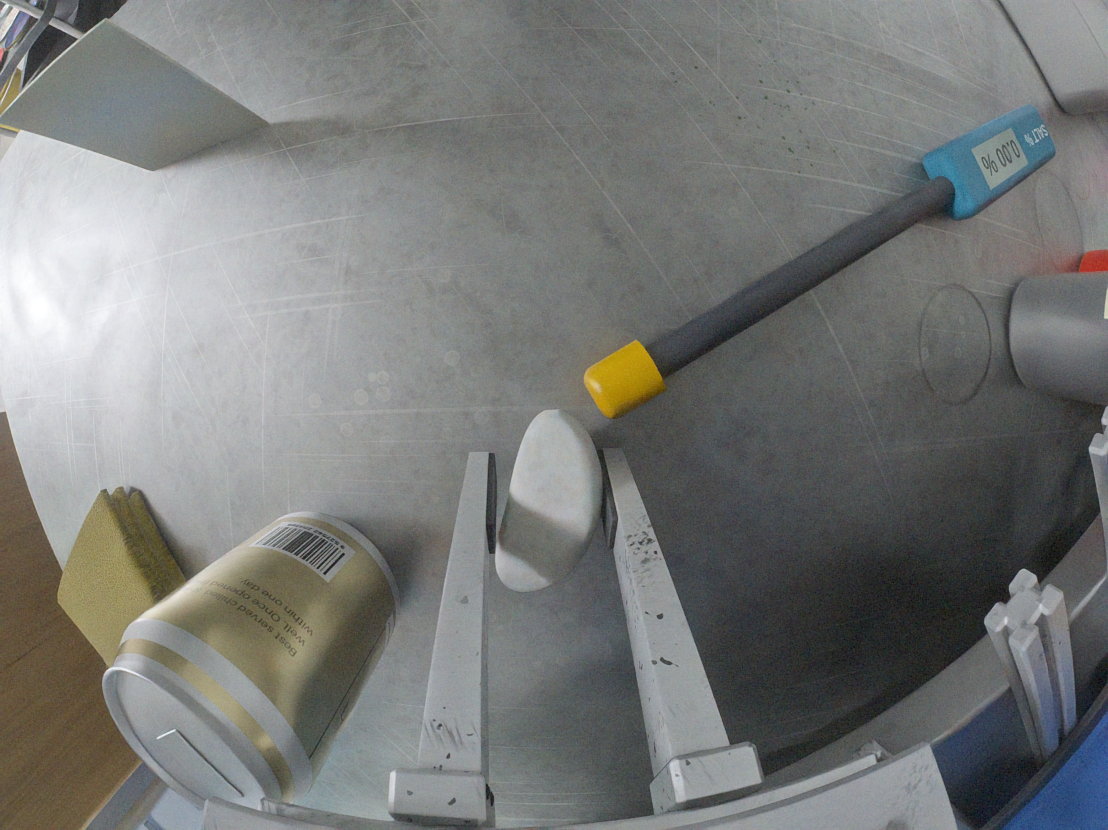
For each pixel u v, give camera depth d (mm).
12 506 617
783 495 178
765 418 174
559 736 196
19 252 163
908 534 180
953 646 191
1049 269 159
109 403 177
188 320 171
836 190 160
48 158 154
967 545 182
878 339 168
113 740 601
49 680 519
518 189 163
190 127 136
